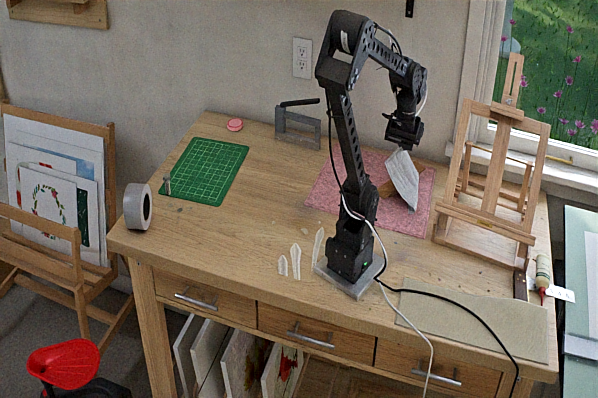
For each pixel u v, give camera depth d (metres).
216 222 1.619
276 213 1.653
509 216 1.654
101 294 2.723
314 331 1.489
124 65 2.142
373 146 1.926
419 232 1.589
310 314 1.410
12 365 2.366
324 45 1.124
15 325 2.542
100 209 2.236
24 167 2.321
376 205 1.412
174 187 1.735
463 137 1.553
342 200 1.409
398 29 1.718
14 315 2.589
